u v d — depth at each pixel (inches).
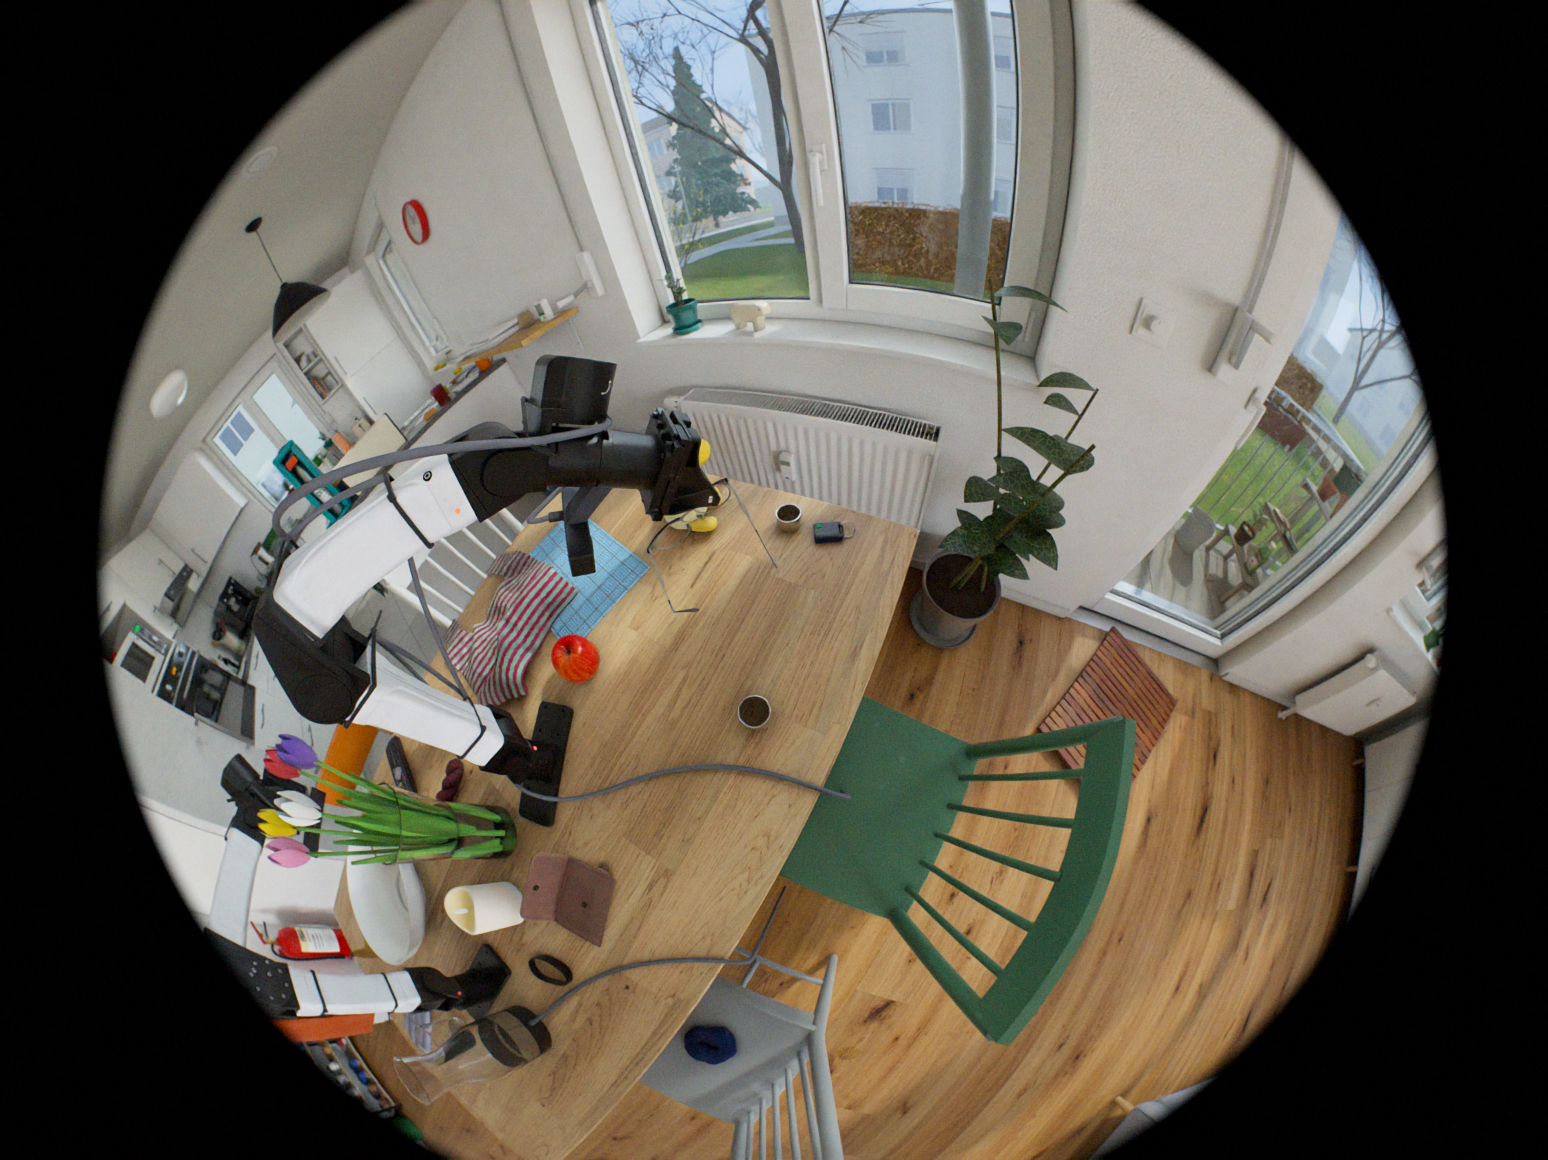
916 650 47.63
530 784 16.74
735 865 14.11
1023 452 30.90
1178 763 27.91
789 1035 12.84
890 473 36.96
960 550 28.85
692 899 13.18
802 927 29.80
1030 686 41.44
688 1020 13.98
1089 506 30.55
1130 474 24.75
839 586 22.01
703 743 17.90
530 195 23.61
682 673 20.31
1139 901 19.22
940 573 43.26
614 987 9.92
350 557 5.80
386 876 11.29
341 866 18.67
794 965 26.79
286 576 4.12
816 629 20.69
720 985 16.46
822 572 22.73
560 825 15.66
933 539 48.44
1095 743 11.51
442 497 7.57
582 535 13.25
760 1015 14.25
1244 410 12.82
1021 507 29.20
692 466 13.92
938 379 29.83
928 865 19.13
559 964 10.26
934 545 49.31
